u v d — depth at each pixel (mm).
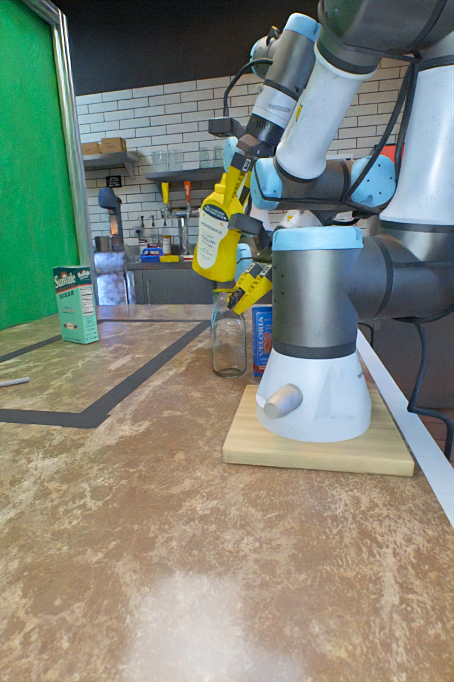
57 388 585
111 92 2743
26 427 457
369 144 2491
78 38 2692
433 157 346
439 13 291
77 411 498
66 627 211
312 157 424
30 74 1147
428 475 343
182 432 433
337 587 230
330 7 302
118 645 200
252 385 526
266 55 596
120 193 2923
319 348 365
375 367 644
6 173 1057
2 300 1056
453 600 219
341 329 363
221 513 299
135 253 3002
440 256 366
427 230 359
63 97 1267
